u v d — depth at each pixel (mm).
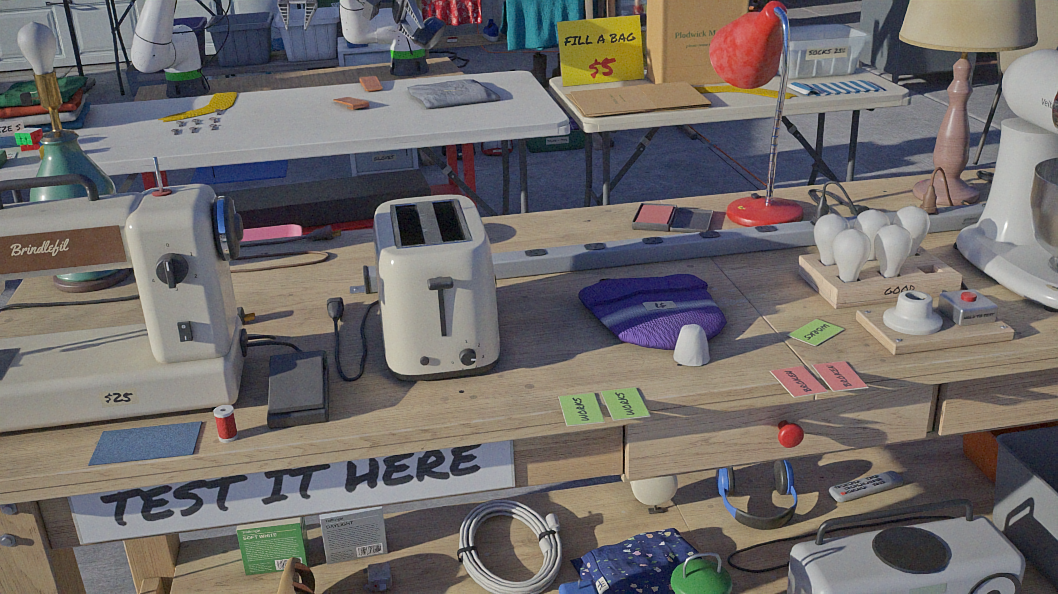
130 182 3330
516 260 1733
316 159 5406
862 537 1844
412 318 1381
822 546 1826
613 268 1768
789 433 1439
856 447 1517
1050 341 1464
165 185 4146
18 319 1673
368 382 1435
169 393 1342
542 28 5261
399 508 2589
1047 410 1553
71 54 7938
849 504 2176
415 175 4270
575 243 1880
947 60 6136
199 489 1364
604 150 3345
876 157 5063
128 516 1363
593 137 5439
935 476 2255
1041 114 1584
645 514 2175
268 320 1632
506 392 1395
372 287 1706
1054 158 1624
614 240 1886
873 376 1415
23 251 1262
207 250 1293
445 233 1569
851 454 2346
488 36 5850
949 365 1431
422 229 1440
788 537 2085
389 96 3492
